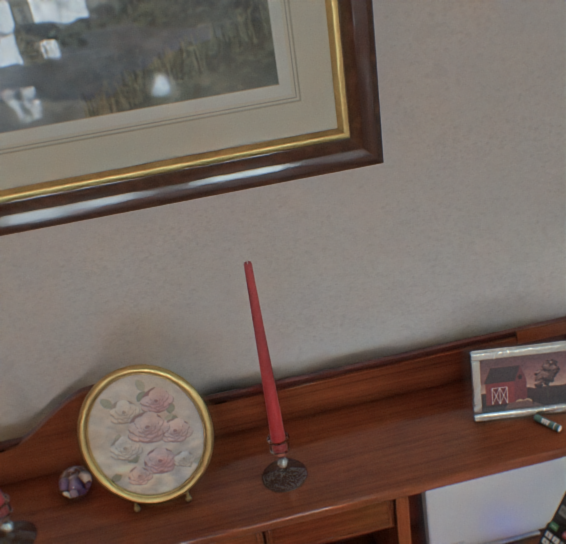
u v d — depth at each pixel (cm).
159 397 106.6
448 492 132.2
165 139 104.6
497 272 127.6
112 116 101.8
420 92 110.3
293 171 108.6
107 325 117.7
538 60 111.6
